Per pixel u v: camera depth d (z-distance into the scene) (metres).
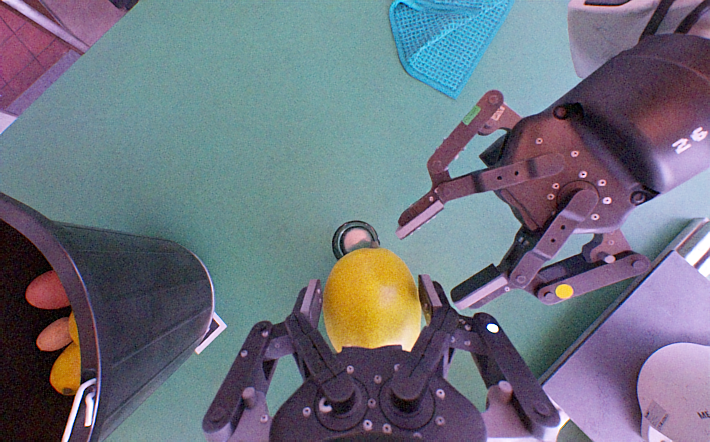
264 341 0.142
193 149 0.514
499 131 0.482
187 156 0.514
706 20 0.120
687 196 0.453
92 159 0.525
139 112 0.528
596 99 0.134
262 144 0.507
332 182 0.492
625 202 0.148
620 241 0.157
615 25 0.159
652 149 0.122
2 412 0.342
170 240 0.462
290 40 0.521
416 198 0.481
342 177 0.492
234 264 0.490
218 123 0.516
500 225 0.468
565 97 0.151
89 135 0.530
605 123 0.131
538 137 0.154
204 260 0.494
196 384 0.476
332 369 0.114
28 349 0.396
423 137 0.489
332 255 0.481
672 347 0.388
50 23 0.664
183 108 0.523
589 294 0.449
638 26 0.147
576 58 0.202
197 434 0.469
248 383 0.120
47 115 0.539
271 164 0.502
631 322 0.399
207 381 0.475
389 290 0.181
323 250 0.483
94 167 0.523
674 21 0.131
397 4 0.510
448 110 0.491
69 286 0.227
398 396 0.101
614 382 0.394
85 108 0.535
